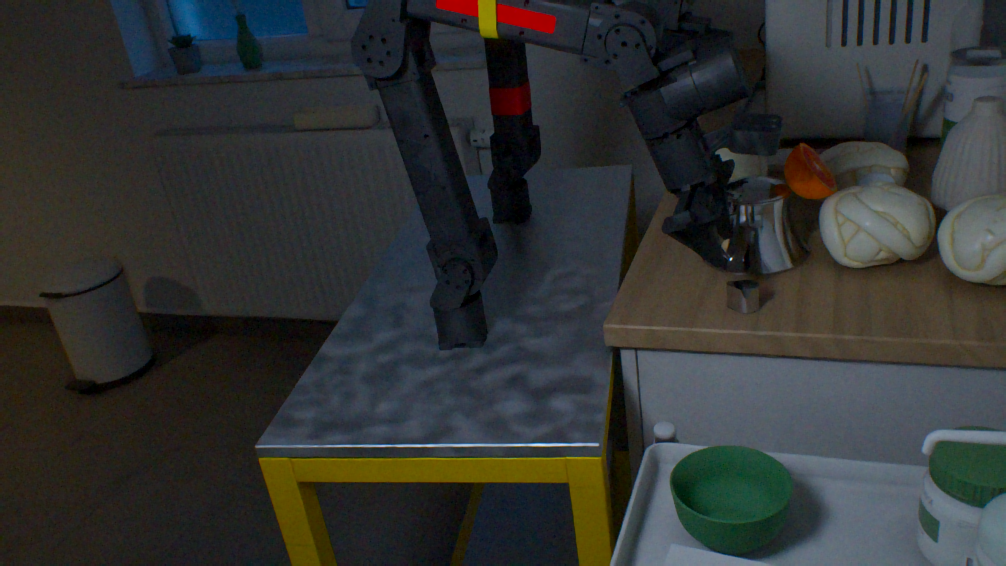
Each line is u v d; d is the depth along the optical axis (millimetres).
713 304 1006
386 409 970
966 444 708
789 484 754
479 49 2394
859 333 912
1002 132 1026
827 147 1416
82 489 2360
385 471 928
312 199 2534
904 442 958
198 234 2736
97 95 2784
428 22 952
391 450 912
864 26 1312
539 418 917
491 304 1162
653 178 2317
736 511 809
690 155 890
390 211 2468
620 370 2535
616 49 845
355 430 942
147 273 3076
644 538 801
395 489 2186
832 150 1166
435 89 967
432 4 882
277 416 987
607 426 957
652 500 845
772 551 766
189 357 2956
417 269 1293
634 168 2321
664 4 1154
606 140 2310
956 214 969
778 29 1357
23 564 2117
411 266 1306
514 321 1112
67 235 3116
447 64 2311
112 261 2800
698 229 915
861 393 948
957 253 946
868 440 971
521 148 1337
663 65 855
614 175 1540
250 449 2428
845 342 914
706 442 1042
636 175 2328
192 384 2789
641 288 1065
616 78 2225
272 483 960
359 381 1031
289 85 2542
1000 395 899
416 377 1022
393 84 935
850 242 1011
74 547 2149
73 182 2989
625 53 844
